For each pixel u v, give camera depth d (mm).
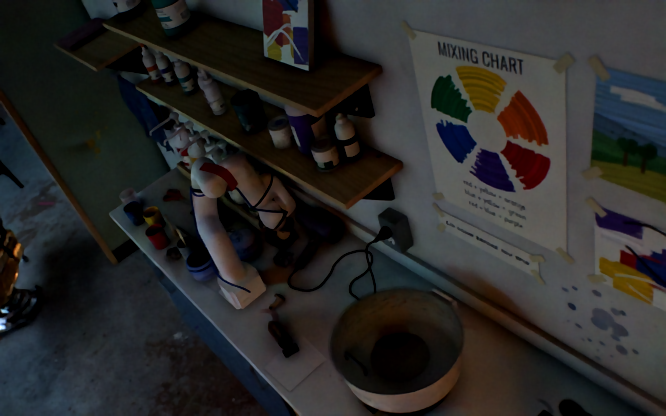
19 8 3076
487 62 1137
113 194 3797
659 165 971
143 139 3747
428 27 1211
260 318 1982
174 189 2690
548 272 1374
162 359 3270
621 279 1196
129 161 3760
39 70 3254
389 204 1794
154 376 3203
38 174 5361
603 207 1123
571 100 1036
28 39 3160
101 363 3408
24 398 3421
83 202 3713
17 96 3250
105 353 3455
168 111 3135
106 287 3882
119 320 3614
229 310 2057
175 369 3188
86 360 3467
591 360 1442
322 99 1394
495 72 1136
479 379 1570
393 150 1595
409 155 1548
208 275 2167
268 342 1899
